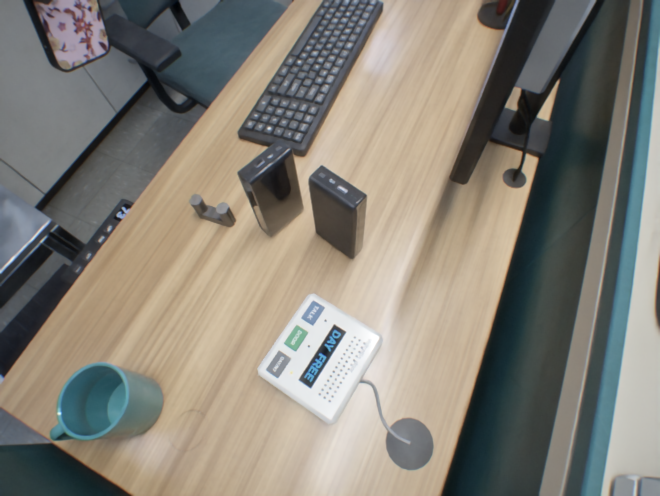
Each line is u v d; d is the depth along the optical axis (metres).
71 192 1.540
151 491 0.449
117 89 1.537
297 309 0.539
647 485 0.218
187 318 0.540
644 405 0.270
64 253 0.655
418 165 0.638
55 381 0.508
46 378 0.510
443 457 0.454
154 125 1.677
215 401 0.491
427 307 0.534
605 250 0.328
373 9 0.784
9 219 0.607
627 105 0.399
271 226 0.559
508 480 0.357
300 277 0.560
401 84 0.719
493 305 0.531
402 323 0.525
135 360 0.517
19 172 1.294
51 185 1.424
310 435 0.470
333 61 0.719
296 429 0.473
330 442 0.466
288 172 0.498
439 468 0.449
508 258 0.560
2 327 1.304
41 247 0.613
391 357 0.506
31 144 1.297
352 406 0.482
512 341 0.506
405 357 0.506
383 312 0.533
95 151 1.628
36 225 0.600
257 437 0.471
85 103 1.429
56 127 1.358
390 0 0.832
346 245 0.528
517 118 0.619
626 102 0.404
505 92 0.309
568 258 0.429
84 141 1.486
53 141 1.367
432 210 0.600
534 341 0.432
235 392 0.495
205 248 0.586
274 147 0.474
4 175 1.250
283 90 0.695
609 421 0.248
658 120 0.383
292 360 0.480
